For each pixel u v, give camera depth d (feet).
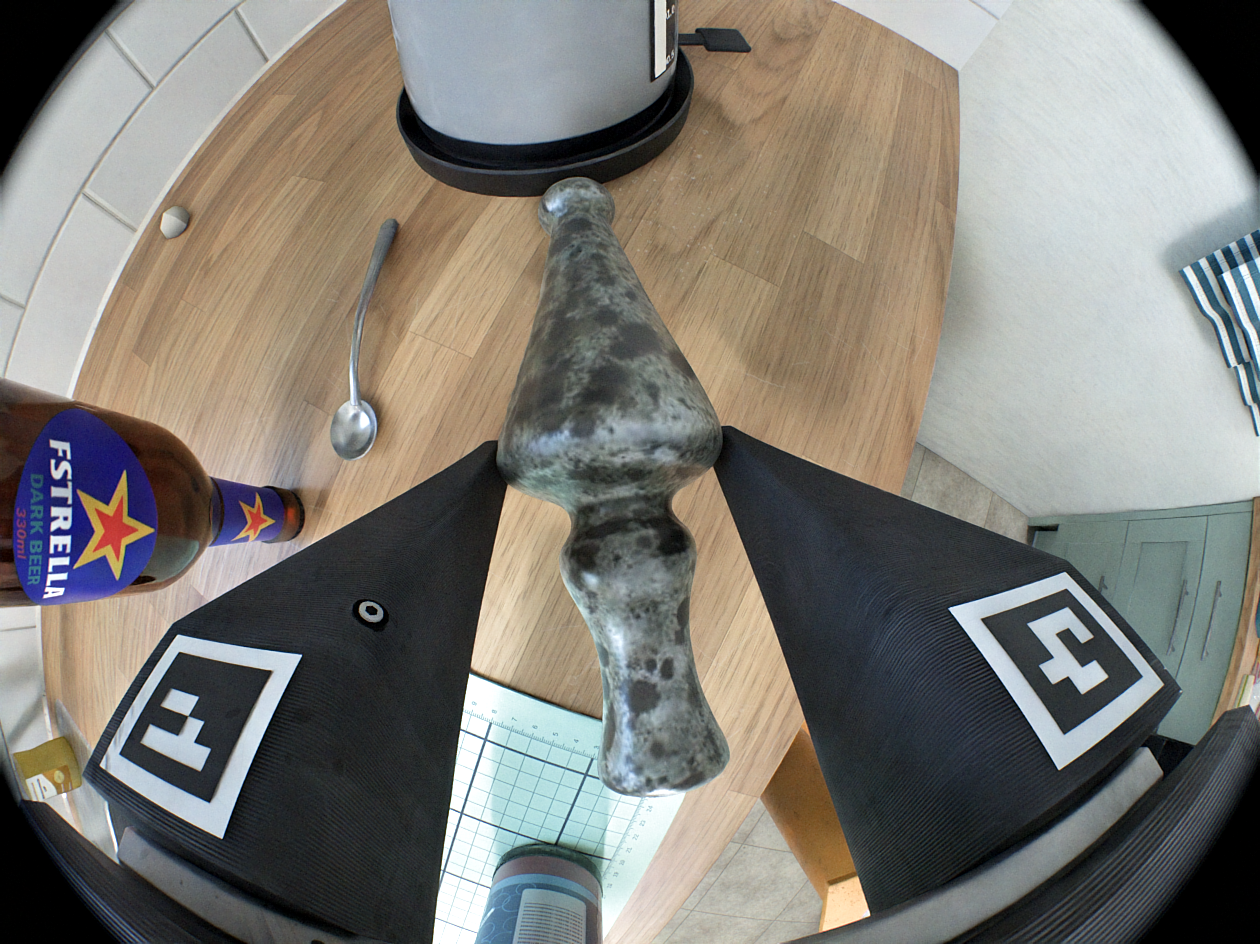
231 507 0.481
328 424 0.696
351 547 0.165
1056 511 3.394
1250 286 0.392
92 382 0.663
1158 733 1.339
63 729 0.524
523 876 0.535
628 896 0.629
